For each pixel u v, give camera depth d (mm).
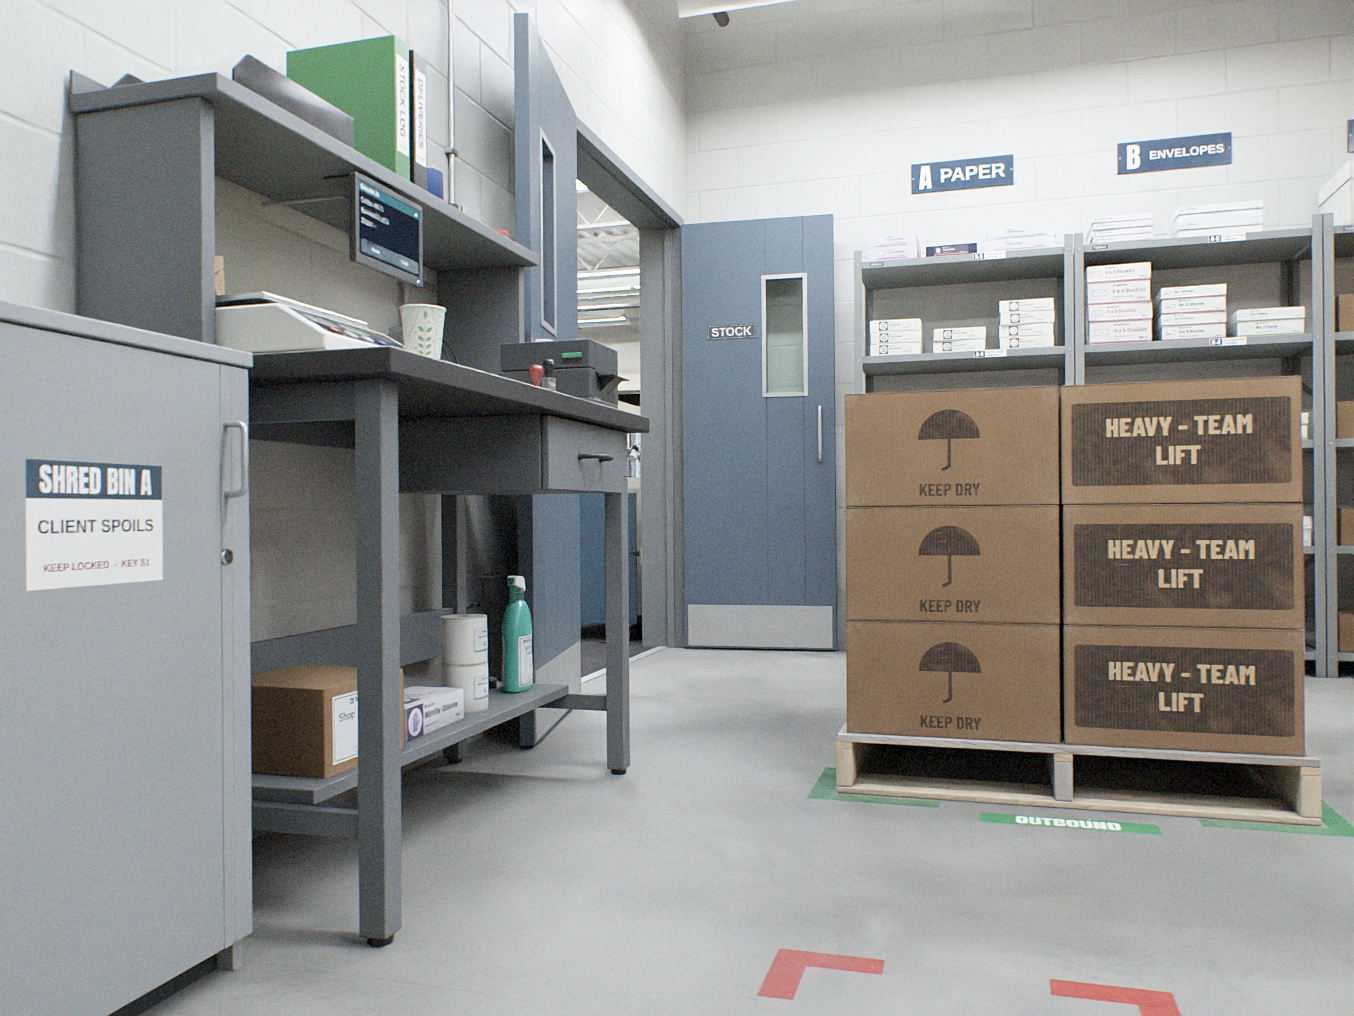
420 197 2190
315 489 2322
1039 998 1399
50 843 1189
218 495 1453
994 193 4826
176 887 1372
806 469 4922
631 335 12786
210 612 1437
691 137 5245
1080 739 2295
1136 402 2261
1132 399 2264
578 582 3616
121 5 1810
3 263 1588
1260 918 1666
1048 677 2313
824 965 1505
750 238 4980
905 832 2129
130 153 1671
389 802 1587
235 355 1483
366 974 1489
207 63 2010
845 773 2426
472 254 2640
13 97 1607
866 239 4995
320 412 1622
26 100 1629
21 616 1155
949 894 1782
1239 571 2204
